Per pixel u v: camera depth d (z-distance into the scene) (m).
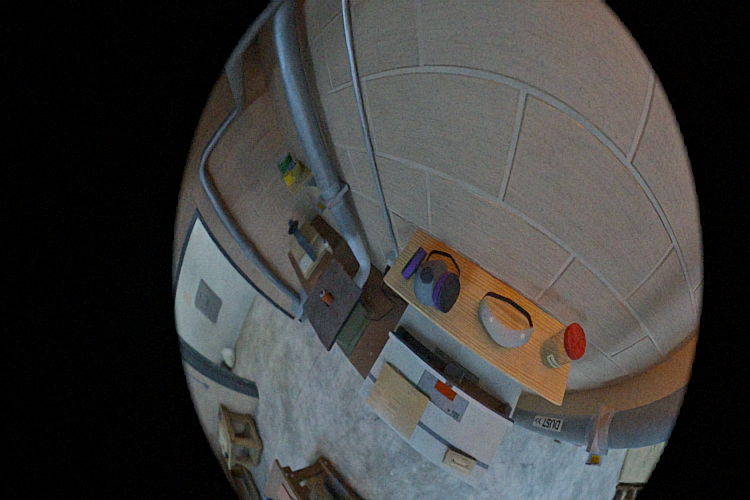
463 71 0.194
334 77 0.294
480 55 0.159
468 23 0.125
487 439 0.666
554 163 0.206
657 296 0.113
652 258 0.111
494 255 0.444
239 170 0.569
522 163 0.246
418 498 0.993
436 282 0.426
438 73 0.214
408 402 0.756
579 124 0.138
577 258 0.276
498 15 0.095
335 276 0.965
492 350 0.406
